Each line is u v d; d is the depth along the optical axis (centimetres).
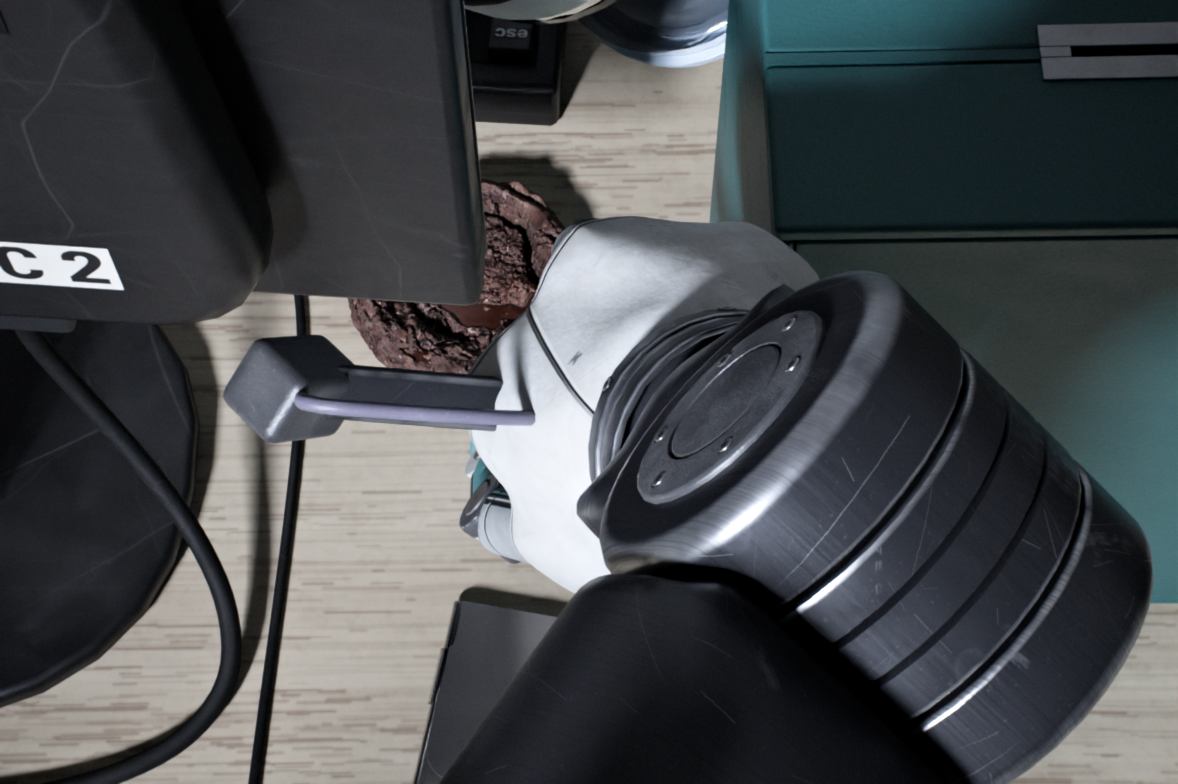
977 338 60.1
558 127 86.7
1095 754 74.6
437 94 59.7
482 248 69.9
